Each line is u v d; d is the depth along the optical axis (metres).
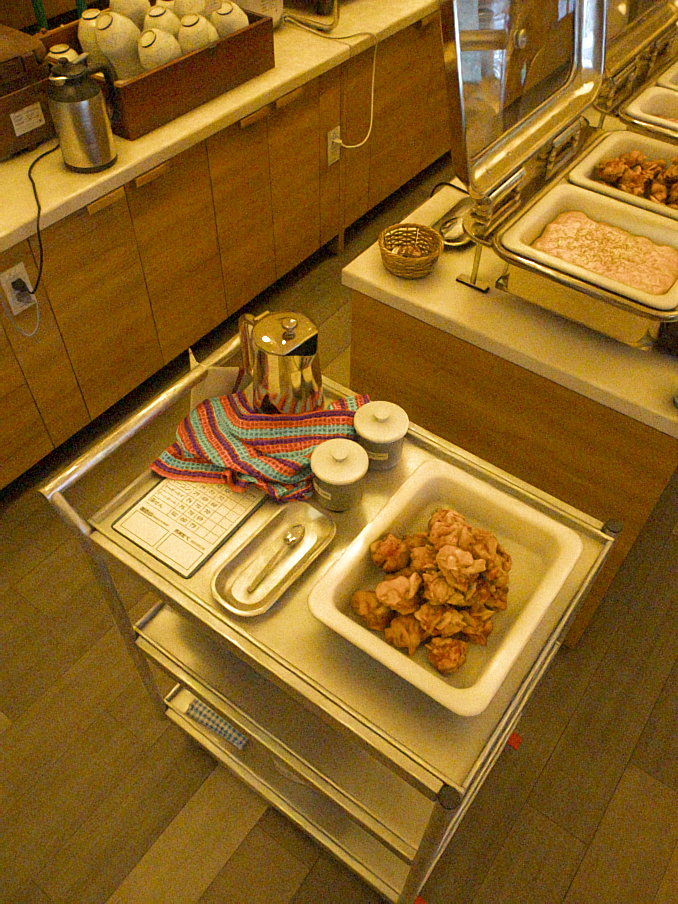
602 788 1.696
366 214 3.171
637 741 1.767
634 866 1.594
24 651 1.891
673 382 1.337
